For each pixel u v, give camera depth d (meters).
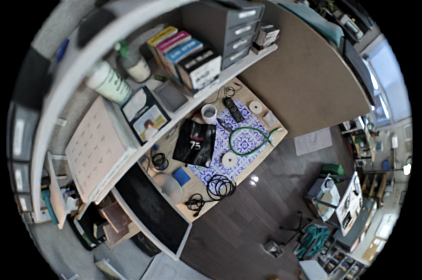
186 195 0.707
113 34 0.063
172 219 0.510
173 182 0.705
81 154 0.261
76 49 0.056
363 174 1.318
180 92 0.335
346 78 0.222
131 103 0.326
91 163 0.258
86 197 0.243
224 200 1.400
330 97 0.344
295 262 1.187
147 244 0.944
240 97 0.783
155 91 0.330
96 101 0.282
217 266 1.250
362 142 1.154
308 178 1.412
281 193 1.397
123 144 0.265
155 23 0.250
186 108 0.336
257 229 1.336
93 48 0.058
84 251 0.355
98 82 0.202
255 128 0.741
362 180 1.337
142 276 0.605
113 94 0.271
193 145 0.719
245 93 0.786
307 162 1.442
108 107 0.297
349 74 0.199
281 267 1.191
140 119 0.321
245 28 0.222
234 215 1.372
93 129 0.271
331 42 0.206
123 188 0.405
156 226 0.396
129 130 0.330
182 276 0.970
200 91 0.321
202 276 1.168
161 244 0.332
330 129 1.502
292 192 1.394
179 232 0.468
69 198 0.347
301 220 1.226
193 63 0.231
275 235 1.311
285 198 1.386
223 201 1.399
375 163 0.932
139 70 0.289
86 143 0.266
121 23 0.059
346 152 1.443
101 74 0.196
